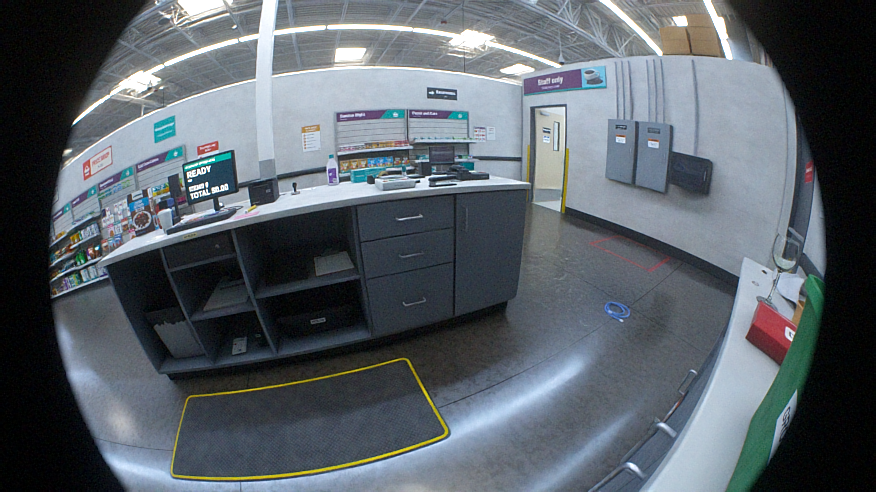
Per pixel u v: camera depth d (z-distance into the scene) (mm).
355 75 3433
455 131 4481
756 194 1348
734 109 1287
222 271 1478
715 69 1279
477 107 4493
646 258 2676
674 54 1811
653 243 2984
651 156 2596
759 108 930
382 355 1492
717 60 1181
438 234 1393
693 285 1976
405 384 1276
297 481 709
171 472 474
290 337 1412
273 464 746
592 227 3840
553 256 2783
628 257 2716
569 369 1305
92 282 1802
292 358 1356
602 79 2966
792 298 205
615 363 1279
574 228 3762
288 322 1347
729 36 1411
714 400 139
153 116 2034
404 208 1263
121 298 701
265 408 1020
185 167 945
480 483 768
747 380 134
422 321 1562
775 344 131
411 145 4268
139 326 826
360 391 1217
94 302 1457
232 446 760
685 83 1788
